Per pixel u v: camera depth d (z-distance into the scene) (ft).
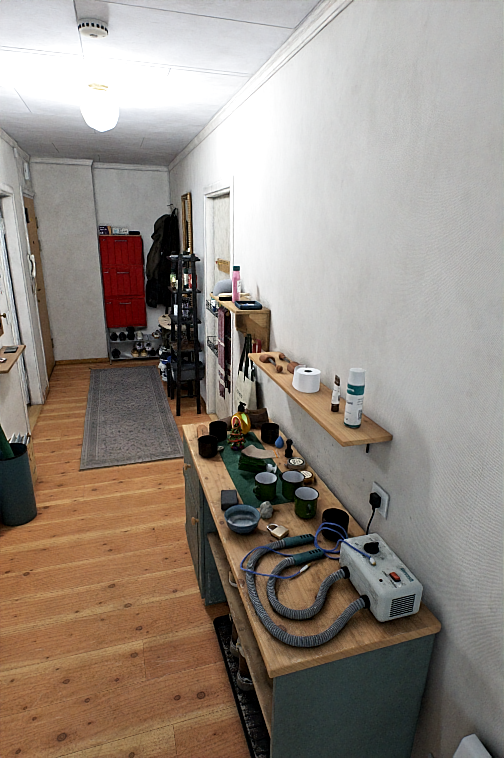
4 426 9.908
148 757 4.934
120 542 8.284
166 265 17.325
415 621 3.820
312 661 3.480
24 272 13.277
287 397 7.153
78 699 5.528
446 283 3.527
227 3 4.935
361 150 4.546
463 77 3.203
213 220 12.181
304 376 5.445
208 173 11.423
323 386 5.726
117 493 9.802
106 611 6.796
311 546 4.705
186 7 5.037
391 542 4.570
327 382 5.714
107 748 5.014
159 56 6.497
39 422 13.275
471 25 3.100
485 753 3.357
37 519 8.898
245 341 8.526
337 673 3.664
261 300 8.052
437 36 3.416
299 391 5.538
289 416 7.132
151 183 18.274
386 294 4.320
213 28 5.559
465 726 3.710
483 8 2.994
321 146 5.376
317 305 5.823
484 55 3.015
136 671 5.886
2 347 10.179
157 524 8.800
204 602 6.985
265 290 7.795
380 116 4.192
